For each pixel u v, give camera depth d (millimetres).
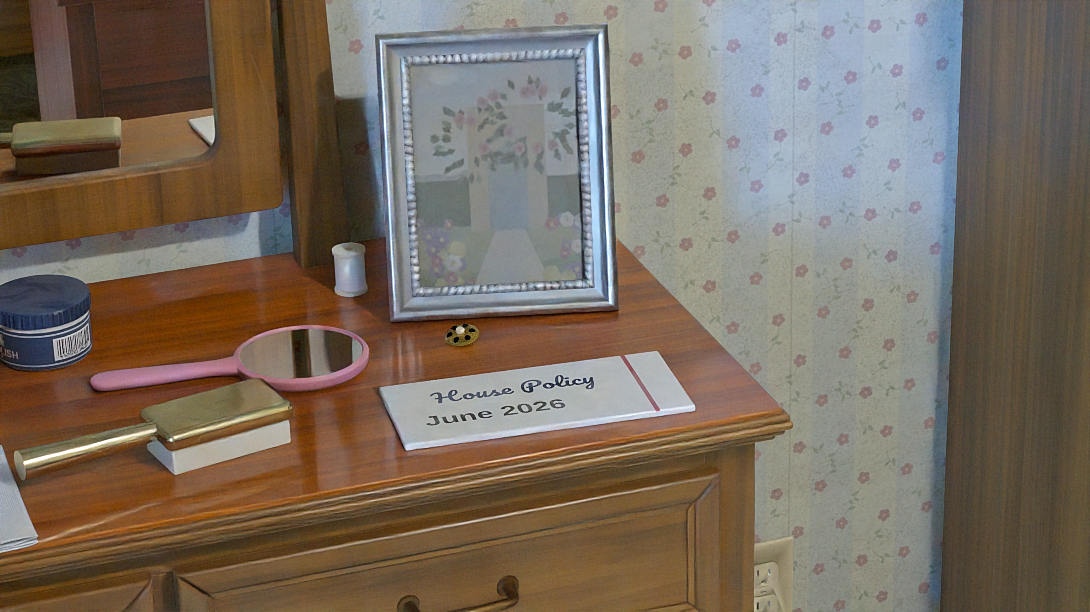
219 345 2369
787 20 2665
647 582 2273
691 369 2302
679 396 2242
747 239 2745
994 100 2661
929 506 2948
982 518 2835
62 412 2258
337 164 2490
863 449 2890
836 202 2763
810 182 2744
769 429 2227
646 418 2221
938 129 2769
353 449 2184
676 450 2211
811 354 2823
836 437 2873
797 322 2802
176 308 2443
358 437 2203
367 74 2541
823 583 2941
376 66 2357
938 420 2908
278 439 2189
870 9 2690
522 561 2225
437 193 2389
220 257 2563
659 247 2715
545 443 2185
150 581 2116
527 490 2217
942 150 2780
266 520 2106
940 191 2799
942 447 2924
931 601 2999
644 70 2634
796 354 2817
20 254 2497
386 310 2427
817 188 2749
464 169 2387
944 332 2867
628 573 2264
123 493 2126
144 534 2078
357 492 2128
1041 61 2558
